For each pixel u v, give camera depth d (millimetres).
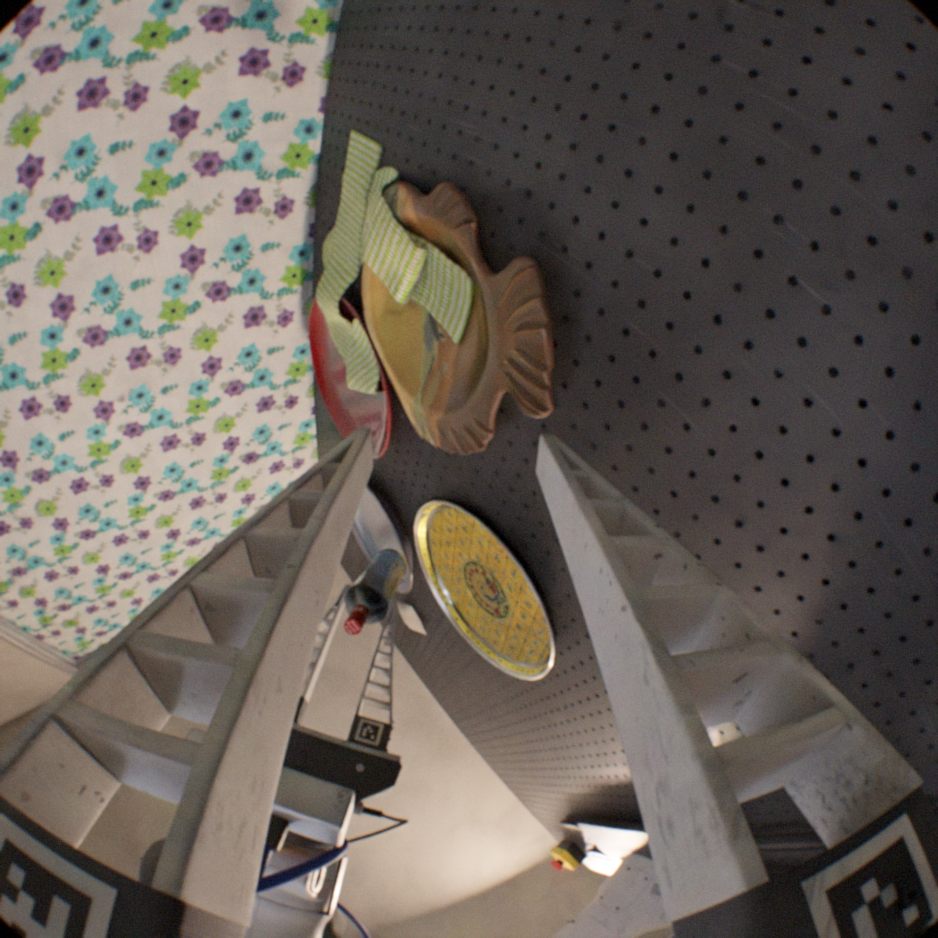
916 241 113
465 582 657
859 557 201
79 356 458
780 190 162
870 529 190
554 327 337
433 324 438
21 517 518
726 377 246
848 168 125
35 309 355
